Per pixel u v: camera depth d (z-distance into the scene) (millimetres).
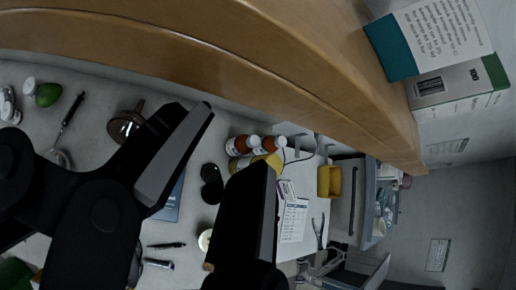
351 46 73
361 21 109
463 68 105
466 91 106
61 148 280
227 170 565
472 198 996
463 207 1080
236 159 550
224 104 543
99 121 358
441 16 53
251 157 471
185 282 420
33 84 176
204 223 495
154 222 413
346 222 974
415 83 169
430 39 70
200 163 518
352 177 937
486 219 737
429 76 151
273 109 55
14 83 149
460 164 1165
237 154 535
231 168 542
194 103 530
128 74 369
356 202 955
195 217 483
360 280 1786
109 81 378
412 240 1558
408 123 148
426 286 1093
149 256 382
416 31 74
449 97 128
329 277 2022
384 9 174
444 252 1107
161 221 425
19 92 170
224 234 51
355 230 908
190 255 450
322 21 59
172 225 440
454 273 858
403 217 1772
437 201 1420
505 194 559
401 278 1464
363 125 59
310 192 854
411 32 77
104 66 318
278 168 427
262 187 55
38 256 158
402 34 83
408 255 1525
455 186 1244
